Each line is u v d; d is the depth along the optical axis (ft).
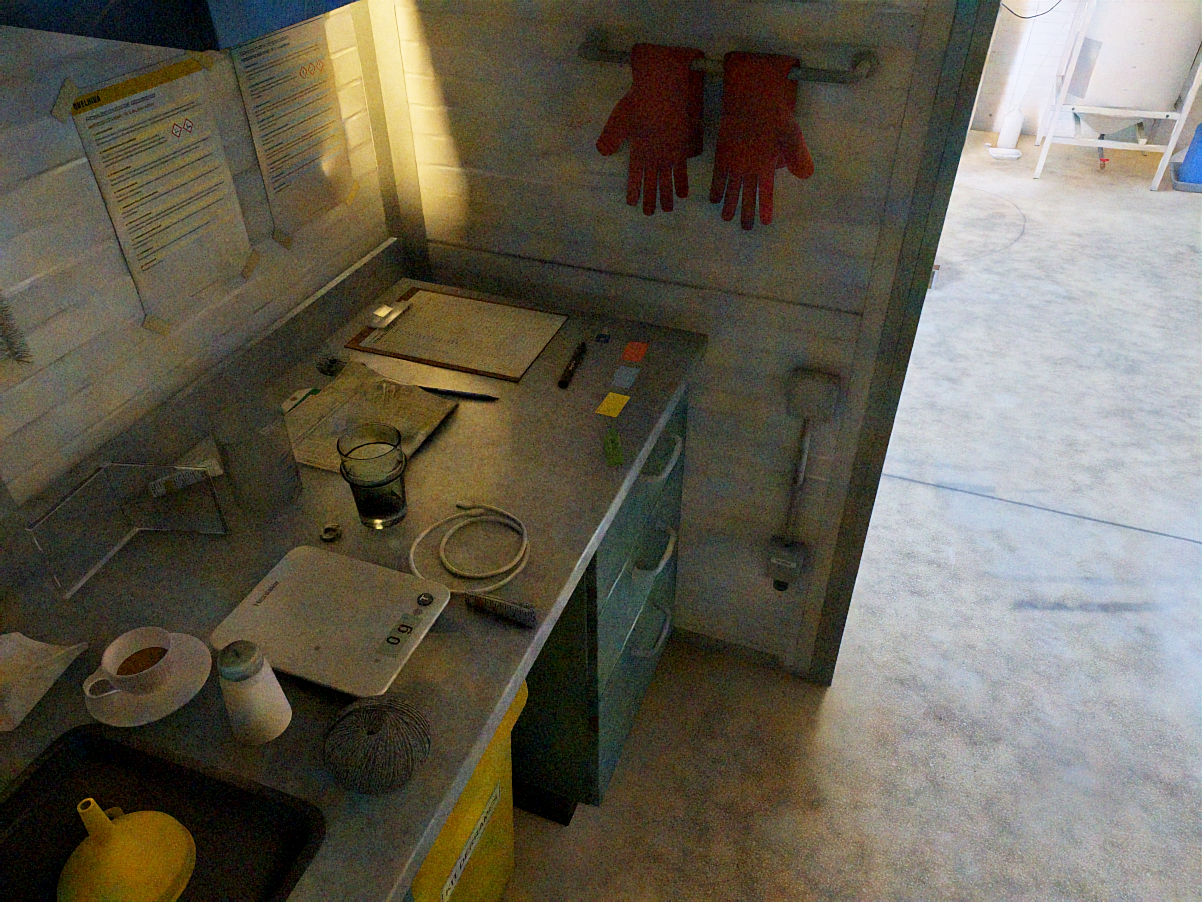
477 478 4.028
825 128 4.325
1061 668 6.685
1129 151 15.253
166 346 4.011
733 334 5.157
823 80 3.955
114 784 2.828
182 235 3.956
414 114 5.095
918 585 7.348
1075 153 15.227
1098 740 6.205
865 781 5.948
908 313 4.692
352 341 4.972
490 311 5.234
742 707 6.406
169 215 3.867
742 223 4.370
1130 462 8.619
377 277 5.337
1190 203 13.487
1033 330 10.603
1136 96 13.325
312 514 3.841
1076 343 10.360
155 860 2.513
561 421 4.376
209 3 2.681
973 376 9.828
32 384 3.444
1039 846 5.609
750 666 6.694
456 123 5.030
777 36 4.171
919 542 7.750
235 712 2.844
